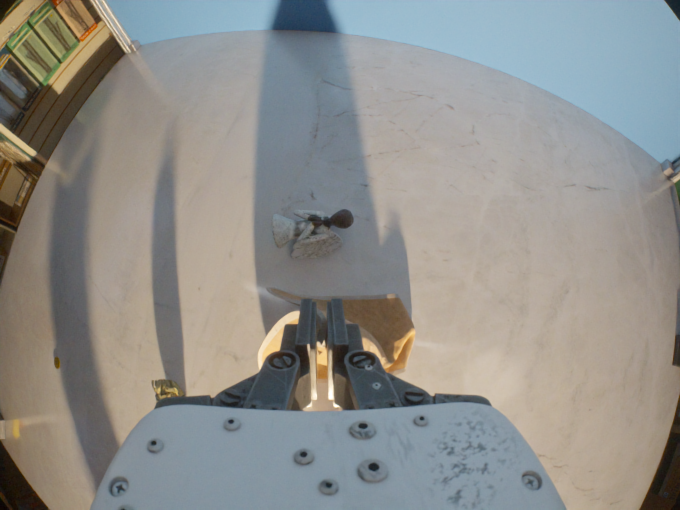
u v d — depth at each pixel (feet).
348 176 1.265
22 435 0.941
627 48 0.737
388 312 1.073
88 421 1.005
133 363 1.090
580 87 1.205
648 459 0.707
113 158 1.444
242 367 1.070
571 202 1.171
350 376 0.283
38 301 1.215
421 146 1.290
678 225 1.076
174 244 1.234
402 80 1.424
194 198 1.293
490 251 1.134
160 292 1.175
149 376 1.071
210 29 1.707
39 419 0.991
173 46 1.767
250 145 1.353
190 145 1.392
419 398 0.263
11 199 4.939
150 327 1.133
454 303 1.088
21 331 1.166
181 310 1.147
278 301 1.134
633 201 1.149
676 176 1.116
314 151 1.314
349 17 1.444
